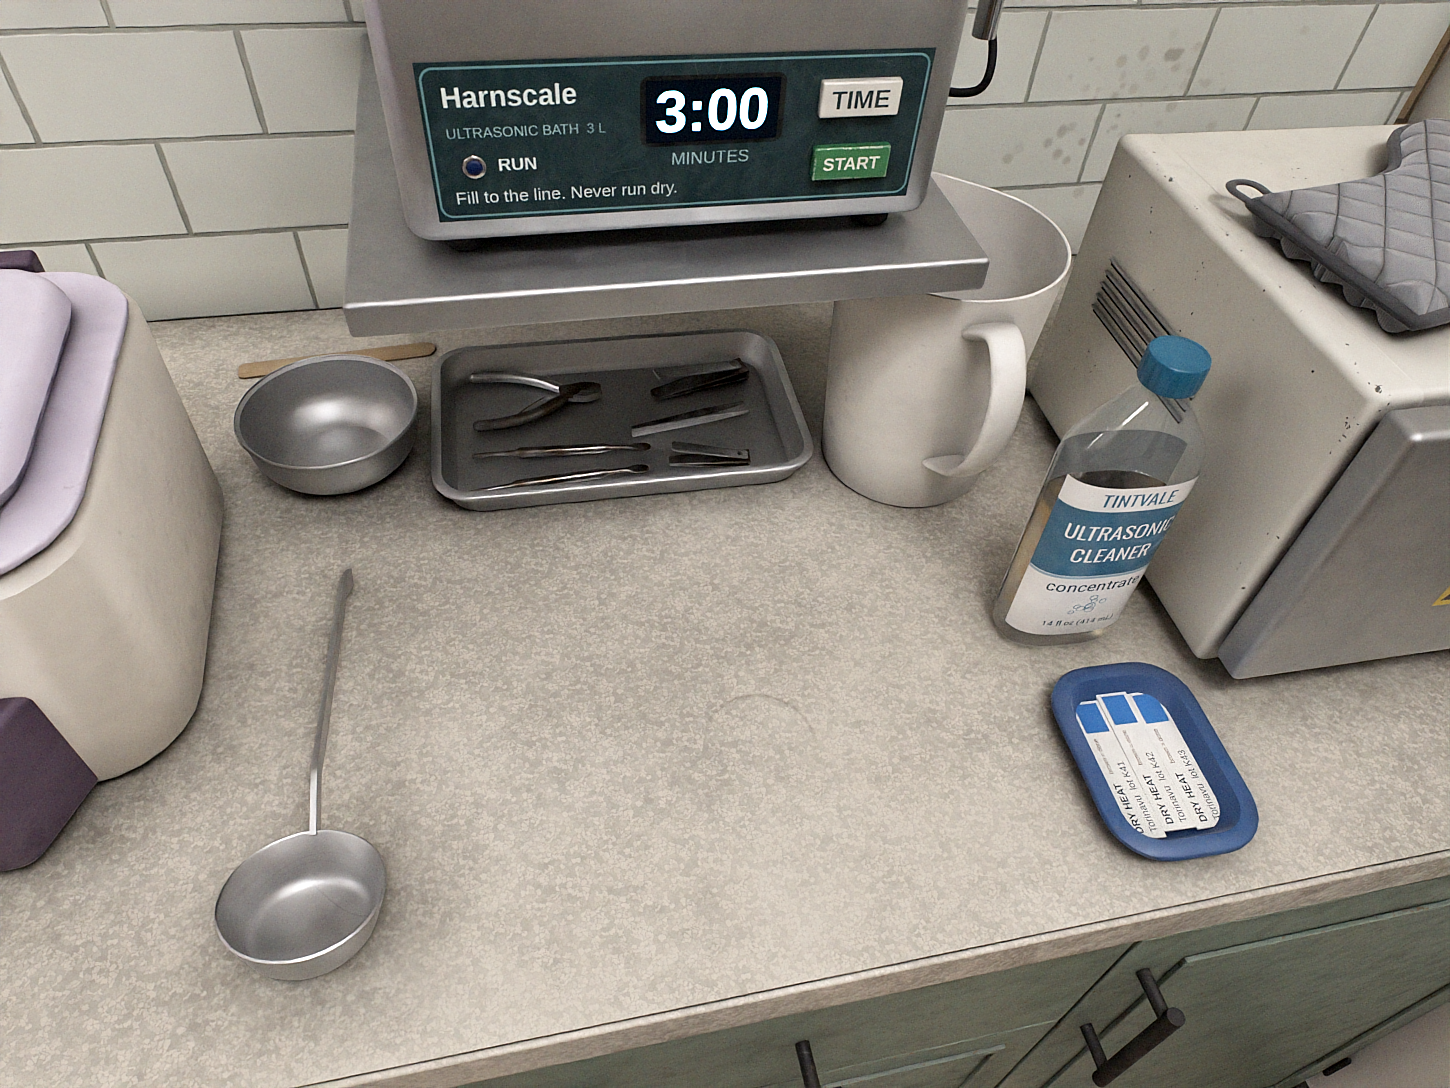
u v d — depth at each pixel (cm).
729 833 53.7
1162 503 54.0
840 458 71.2
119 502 48.1
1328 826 56.0
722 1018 49.0
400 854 51.9
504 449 72.9
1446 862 56.1
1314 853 54.9
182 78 68.3
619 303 50.3
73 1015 45.9
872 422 66.3
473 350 76.8
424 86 43.3
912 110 48.9
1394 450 45.7
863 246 53.3
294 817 53.0
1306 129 65.4
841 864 52.9
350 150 74.2
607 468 72.1
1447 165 56.7
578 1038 46.6
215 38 66.9
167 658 52.0
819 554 67.9
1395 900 62.9
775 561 67.2
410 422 67.1
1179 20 80.5
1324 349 48.9
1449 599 56.1
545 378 77.1
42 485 44.5
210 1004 46.5
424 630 61.7
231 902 46.8
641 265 50.9
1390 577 53.1
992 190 66.0
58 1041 45.1
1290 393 51.3
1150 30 80.6
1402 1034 106.2
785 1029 55.2
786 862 52.8
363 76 63.9
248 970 47.6
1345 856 54.8
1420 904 65.1
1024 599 60.3
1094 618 61.4
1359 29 84.5
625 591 64.7
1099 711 59.7
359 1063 45.2
